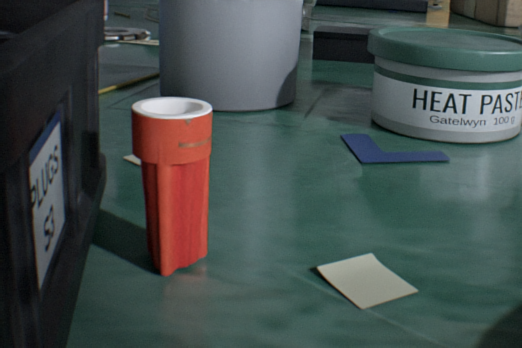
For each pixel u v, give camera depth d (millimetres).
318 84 376
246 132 265
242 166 223
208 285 139
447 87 266
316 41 467
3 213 78
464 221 187
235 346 117
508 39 316
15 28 169
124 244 155
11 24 168
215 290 137
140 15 684
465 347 122
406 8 963
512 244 173
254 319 127
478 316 134
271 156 236
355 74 417
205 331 121
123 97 308
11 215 81
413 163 240
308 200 196
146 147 135
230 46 288
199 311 128
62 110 119
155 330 119
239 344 118
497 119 272
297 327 126
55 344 92
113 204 179
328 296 139
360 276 148
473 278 152
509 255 166
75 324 117
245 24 288
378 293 141
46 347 88
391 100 280
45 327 94
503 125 275
